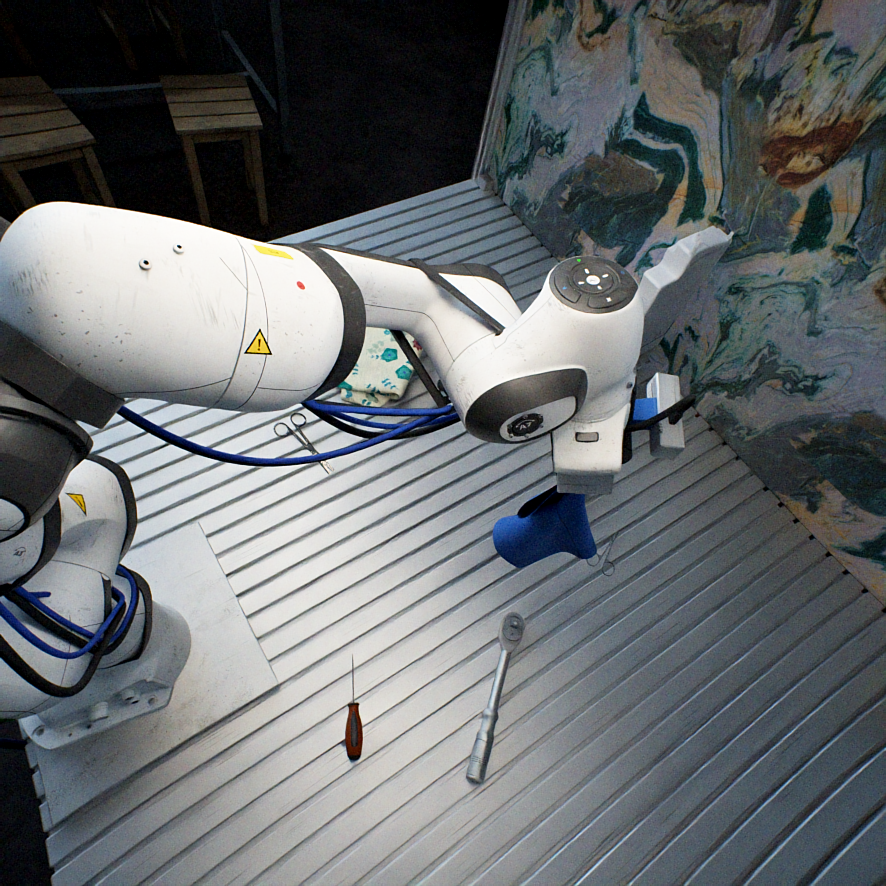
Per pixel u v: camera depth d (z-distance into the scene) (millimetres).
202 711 889
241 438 1128
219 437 1122
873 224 907
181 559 990
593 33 1151
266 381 377
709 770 961
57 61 2938
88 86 2903
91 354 326
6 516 332
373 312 526
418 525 1105
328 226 1427
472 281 559
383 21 3557
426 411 544
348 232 1426
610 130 1200
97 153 2713
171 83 2285
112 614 633
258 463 542
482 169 1541
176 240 338
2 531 340
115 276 315
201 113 2233
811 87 910
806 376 1072
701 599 1099
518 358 500
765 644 1075
